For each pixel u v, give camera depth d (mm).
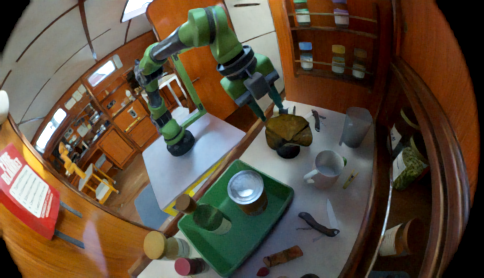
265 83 208
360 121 402
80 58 787
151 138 2507
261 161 442
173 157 743
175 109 2711
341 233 225
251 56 187
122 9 617
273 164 421
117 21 772
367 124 381
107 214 469
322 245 227
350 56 289
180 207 196
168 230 328
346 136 389
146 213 1459
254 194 265
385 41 162
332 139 403
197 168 636
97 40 802
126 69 1864
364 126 381
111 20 663
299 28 297
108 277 182
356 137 370
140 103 2128
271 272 225
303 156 403
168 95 2489
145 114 2270
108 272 200
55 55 332
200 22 132
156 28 675
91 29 529
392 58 159
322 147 399
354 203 255
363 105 364
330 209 267
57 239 110
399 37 105
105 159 1908
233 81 219
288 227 287
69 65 675
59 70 551
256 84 206
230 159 443
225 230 288
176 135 689
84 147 1649
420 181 145
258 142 499
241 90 229
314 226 251
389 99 264
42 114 661
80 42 548
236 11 1027
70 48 473
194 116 788
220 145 691
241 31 1182
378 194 204
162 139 912
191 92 701
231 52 179
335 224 239
